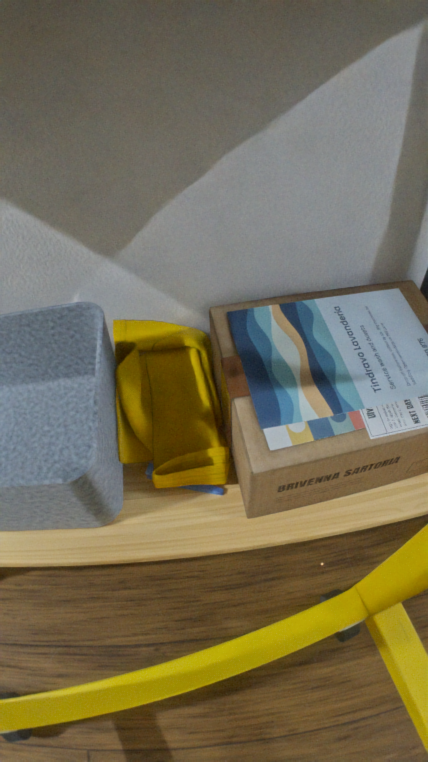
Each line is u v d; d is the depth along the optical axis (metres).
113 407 0.472
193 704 0.463
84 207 0.445
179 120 0.383
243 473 0.411
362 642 0.503
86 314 0.488
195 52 0.330
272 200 0.469
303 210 0.483
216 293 0.570
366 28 0.315
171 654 0.507
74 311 0.483
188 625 0.533
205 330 0.622
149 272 0.529
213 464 0.467
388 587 0.302
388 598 0.306
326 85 0.364
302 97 0.374
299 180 0.451
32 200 0.426
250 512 0.434
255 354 0.432
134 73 0.339
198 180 0.440
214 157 0.420
